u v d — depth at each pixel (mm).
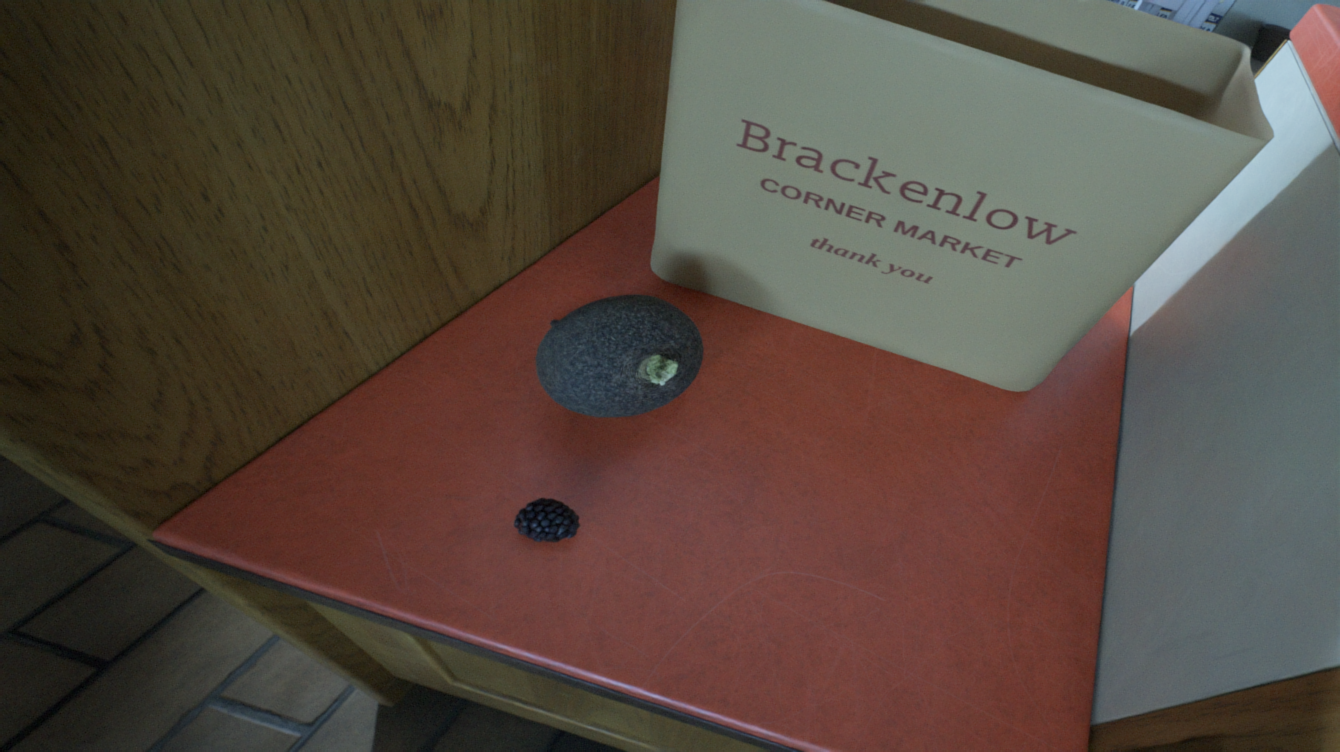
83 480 271
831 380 474
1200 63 479
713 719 308
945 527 407
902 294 459
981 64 330
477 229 418
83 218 225
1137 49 479
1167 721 295
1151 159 345
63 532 746
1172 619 329
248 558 310
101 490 280
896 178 391
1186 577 336
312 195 300
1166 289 575
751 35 347
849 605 358
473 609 316
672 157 417
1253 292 427
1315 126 470
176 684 673
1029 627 372
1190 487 376
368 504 340
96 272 237
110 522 305
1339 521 263
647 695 307
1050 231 393
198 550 310
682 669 317
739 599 347
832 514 396
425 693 714
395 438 369
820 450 428
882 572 376
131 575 731
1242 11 1877
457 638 310
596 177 518
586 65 434
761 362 471
